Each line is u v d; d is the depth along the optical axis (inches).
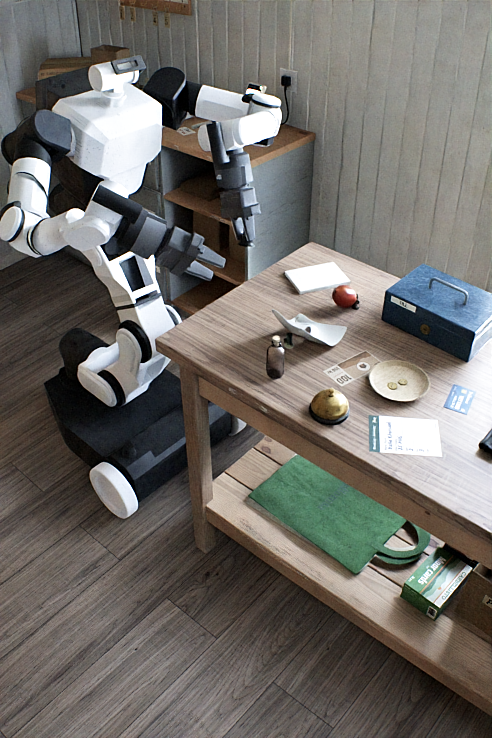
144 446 86.76
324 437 53.66
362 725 66.57
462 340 60.13
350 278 71.92
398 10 82.63
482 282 94.84
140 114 65.45
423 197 94.49
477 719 66.72
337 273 71.84
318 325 64.40
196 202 104.98
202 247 52.21
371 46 87.90
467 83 81.42
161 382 99.09
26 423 101.38
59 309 125.03
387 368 59.86
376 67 88.80
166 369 111.72
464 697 62.11
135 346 78.12
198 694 69.25
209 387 64.99
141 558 82.99
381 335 64.13
